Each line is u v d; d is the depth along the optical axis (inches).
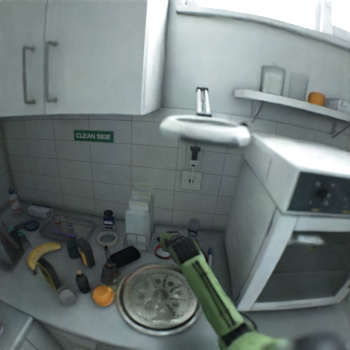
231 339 13.88
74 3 14.46
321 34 21.10
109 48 16.40
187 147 32.28
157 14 18.08
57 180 37.72
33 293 21.02
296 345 5.15
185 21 24.44
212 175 33.74
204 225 38.03
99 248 31.35
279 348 5.18
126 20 15.14
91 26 15.51
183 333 19.24
